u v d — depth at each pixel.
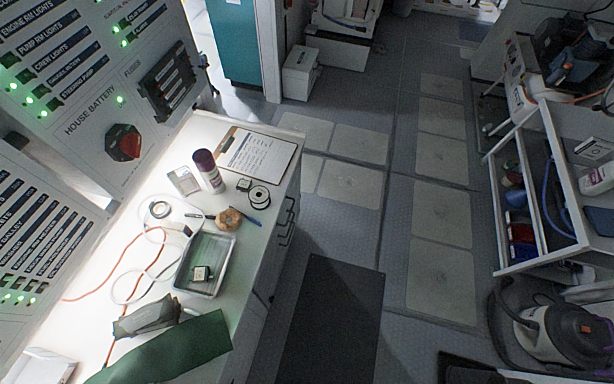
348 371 1.418
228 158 1.062
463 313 1.586
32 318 0.579
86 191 0.752
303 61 2.307
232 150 1.083
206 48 2.901
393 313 1.578
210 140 1.112
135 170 0.765
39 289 0.577
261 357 1.441
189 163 1.048
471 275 1.707
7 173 0.469
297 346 1.470
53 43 0.488
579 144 1.466
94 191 0.729
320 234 1.825
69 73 0.527
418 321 1.558
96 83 0.585
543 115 1.612
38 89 0.482
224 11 1.958
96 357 0.708
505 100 2.596
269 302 1.377
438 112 2.493
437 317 1.573
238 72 2.405
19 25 0.435
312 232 1.831
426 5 3.430
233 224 0.892
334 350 1.467
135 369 0.628
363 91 2.613
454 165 2.171
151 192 0.975
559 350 1.279
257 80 2.425
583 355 1.245
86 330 0.740
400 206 1.958
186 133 1.128
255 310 1.073
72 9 0.504
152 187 0.986
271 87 2.334
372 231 1.848
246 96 2.519
